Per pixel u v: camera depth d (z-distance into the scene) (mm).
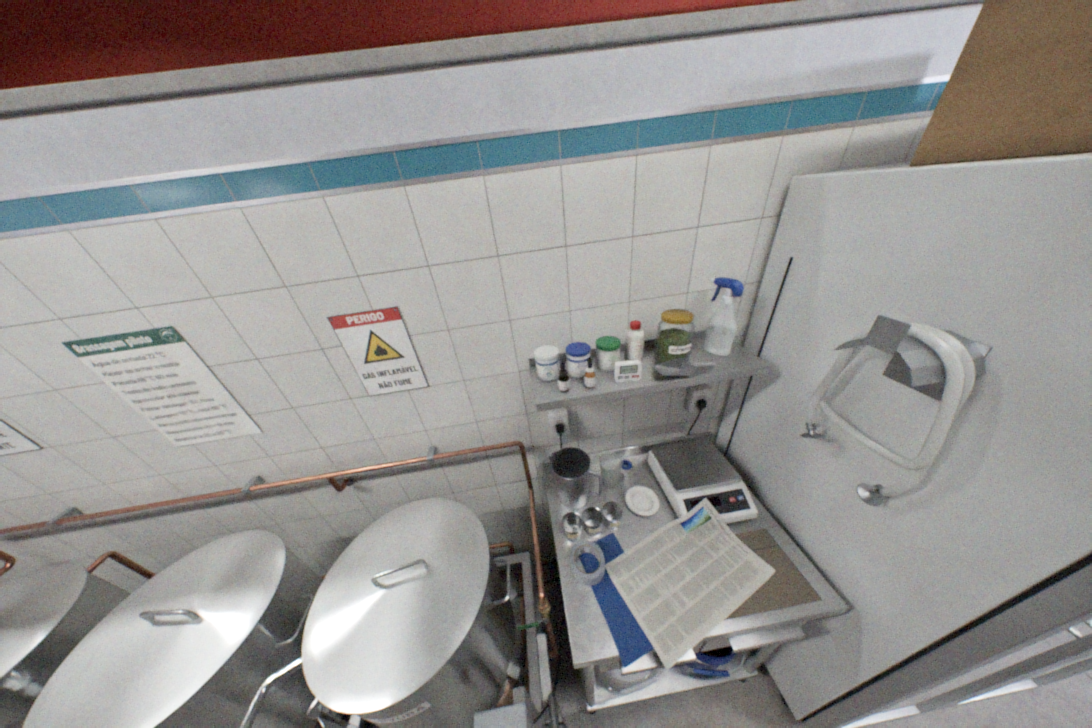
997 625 541
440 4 2495
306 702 934
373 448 1125
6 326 763
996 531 522
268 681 719
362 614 769
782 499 989
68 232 679
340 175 685
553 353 877
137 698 681
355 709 629
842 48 674
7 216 652
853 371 710
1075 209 403
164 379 882
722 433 1256
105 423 938
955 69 512
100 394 887
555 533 1030
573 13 2615
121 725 647
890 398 645
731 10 612
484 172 713
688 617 794
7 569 1117
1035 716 1094
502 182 730
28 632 830
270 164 658
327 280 798
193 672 712
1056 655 727
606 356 891
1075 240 406
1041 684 1051
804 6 622
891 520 681
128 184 647
